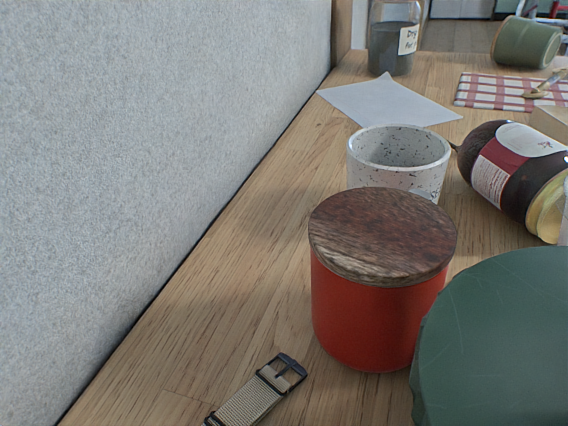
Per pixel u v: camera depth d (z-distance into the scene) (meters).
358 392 0.279
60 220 0.257
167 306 0.349
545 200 0.348
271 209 0.454
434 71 0.787
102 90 0.273
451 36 4.089
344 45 0.878
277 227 0.428
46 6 0.226
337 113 0.653
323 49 0.771
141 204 0.331
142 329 0.331
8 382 0.240
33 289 0.246
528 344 0.172
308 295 0.351
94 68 0.264
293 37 0.606
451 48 3.765
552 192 0.345
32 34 0.220
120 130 0.295
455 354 0.170
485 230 0.406
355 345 0.266
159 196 0.352
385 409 0.268
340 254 0.238
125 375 0.298
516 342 0.173
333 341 0.277
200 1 0.365
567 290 0.194
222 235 0.422
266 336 0.319
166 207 0.365
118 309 0.324
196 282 0.370
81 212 0.273
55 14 0.232
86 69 0.258
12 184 0.223
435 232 0.249
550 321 0.181
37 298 0.250
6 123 0.215
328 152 0.551
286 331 0.322
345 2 0.826
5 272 0.227
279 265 0.382
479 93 0.678
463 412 0.151
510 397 0.154
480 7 4.477
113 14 0.272
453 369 0.165
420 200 0.276
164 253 0.373
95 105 0.270
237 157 0.488
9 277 0.230
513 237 0.396
